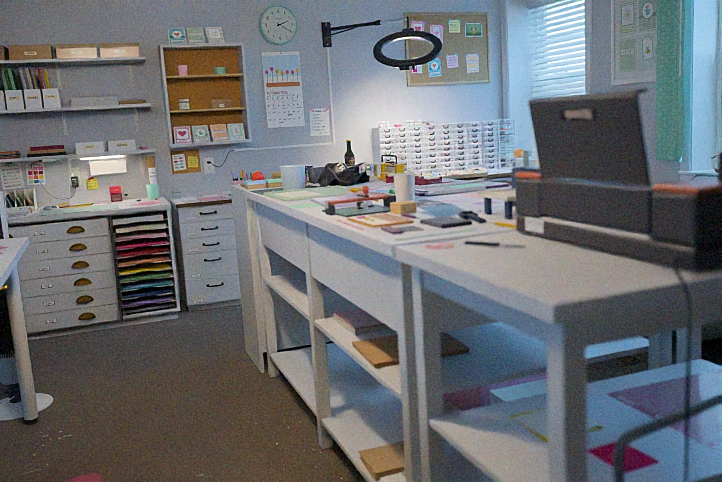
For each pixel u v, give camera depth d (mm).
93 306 4422
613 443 1507
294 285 3168
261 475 2499
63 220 4301
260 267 3388
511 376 1948
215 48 4991
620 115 1320
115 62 4734
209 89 5036
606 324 1173
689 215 1221
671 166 4238
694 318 1239
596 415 1651
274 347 3449
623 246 1387
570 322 1135
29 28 4598
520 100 5841
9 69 4396
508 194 2037
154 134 4952
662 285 1169
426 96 5629
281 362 3309
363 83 5433
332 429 2555
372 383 2976
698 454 1440
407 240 1744
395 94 5535
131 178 4937
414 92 5589
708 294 1203
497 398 2382
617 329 1183
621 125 1325
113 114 4842
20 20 4574
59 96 4553
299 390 2948
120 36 4793
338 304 2793
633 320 1192
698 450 1457
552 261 1404
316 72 5294
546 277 1274
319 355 2614
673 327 1225
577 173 1492
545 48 5628
